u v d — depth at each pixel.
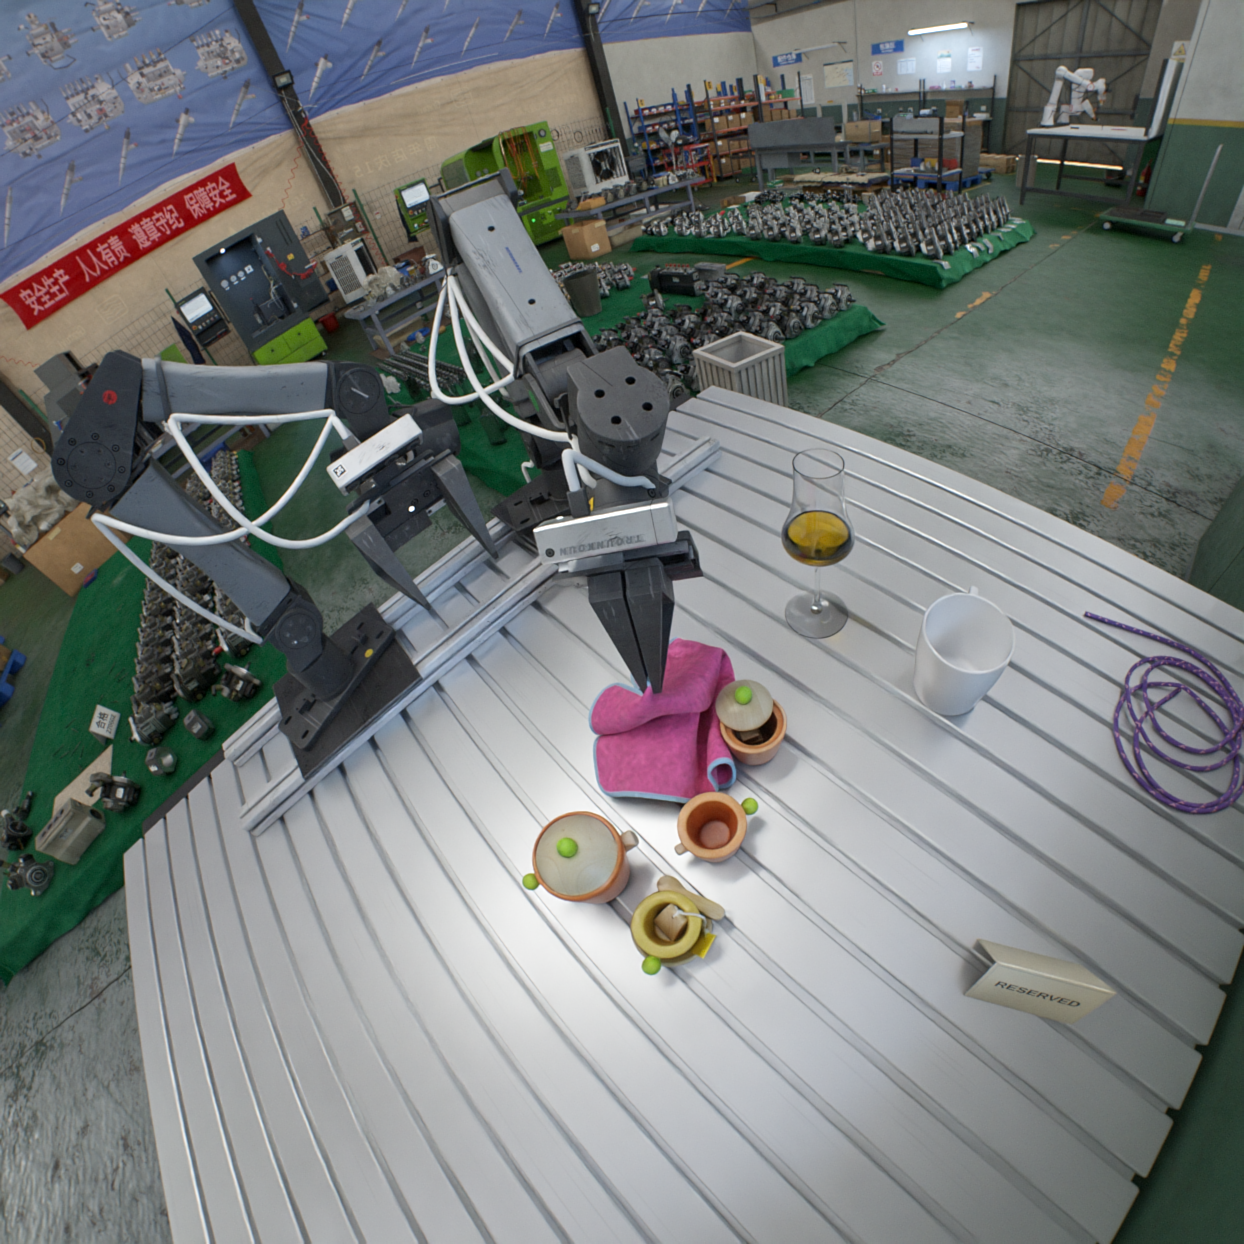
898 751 0.440
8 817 1.502
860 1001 0.319
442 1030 0.365
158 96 4.265
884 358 2.469
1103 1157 0.207
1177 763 0.338
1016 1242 0.188
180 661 1.815
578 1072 0.329
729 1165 0.265
